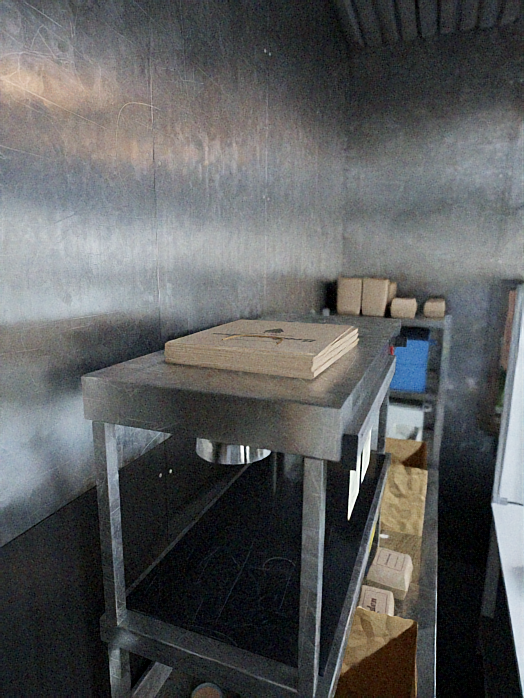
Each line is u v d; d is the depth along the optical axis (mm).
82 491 764
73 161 687
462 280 2383
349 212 2531
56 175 659
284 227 1623
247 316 1371
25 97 601
